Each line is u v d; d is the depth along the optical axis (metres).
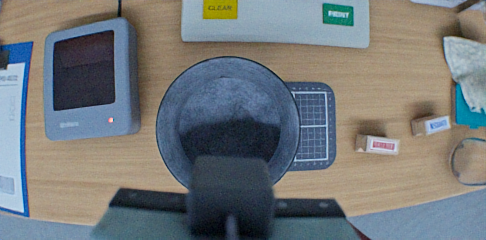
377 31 0.458
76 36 0.389
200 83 0.347
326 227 0.119
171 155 0.318
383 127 0.453
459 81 0.445
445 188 0.455
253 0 0.418
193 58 0.445
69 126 0.384
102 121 0.387
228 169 0.121
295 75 0.450
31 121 0.430
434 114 0.458
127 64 0.392
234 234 0.090
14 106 0.425
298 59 0.451
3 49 0.427
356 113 0.452
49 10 0.437
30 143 0.429
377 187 0.450
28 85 0.432
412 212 1.366
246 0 0.417
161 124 0.312
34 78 0.433
